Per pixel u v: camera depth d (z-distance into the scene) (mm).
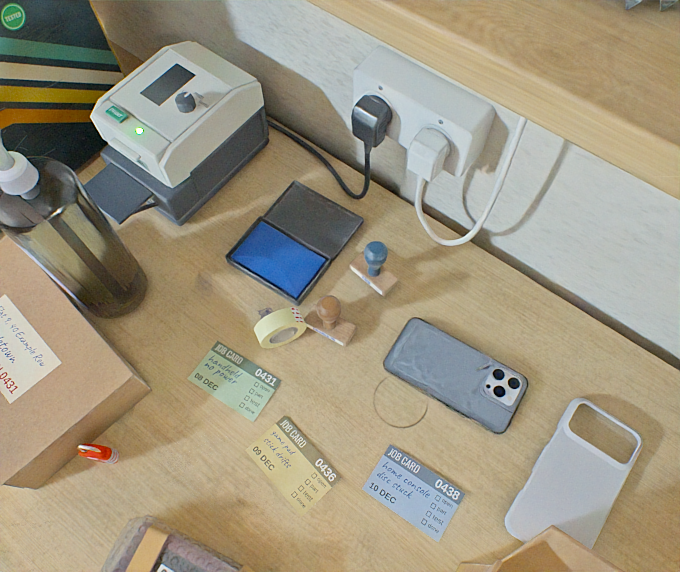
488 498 571
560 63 177
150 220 719
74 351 578
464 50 184
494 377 613
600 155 181
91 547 555
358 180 743
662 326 622
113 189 660
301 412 611
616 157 177
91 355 576
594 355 635
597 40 181
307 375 629
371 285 668
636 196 512
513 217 647
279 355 639
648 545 551
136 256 696
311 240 701
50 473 576
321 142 796
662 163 169
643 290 599
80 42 709
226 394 618
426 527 558
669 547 550
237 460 589
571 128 180
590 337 645
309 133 798
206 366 632
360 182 741
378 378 626
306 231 706
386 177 755
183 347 644
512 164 584
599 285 639
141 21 871
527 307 662
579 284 661
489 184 631
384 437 598
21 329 589
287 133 770
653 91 172
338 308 591
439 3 189
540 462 575
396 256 693
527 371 628
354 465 586
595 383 621
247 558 549
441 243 660
